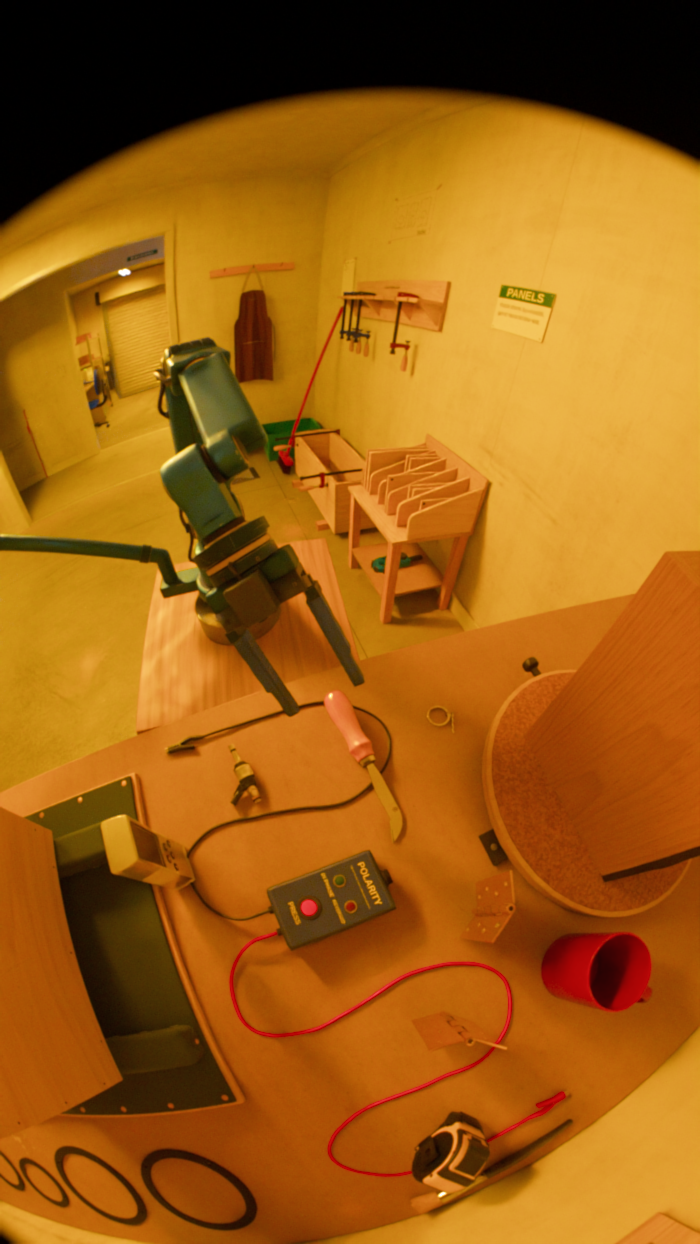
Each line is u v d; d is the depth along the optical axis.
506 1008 0.335
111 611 1.583
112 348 2.977
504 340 0.783
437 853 0.412
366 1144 0.244
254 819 0.404
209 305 1.311
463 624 1.730
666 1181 0.110
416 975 0.347
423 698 0.505
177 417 0.282
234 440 0.221
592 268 0.385
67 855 0.301
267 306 1.504
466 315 0.826
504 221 0.408
